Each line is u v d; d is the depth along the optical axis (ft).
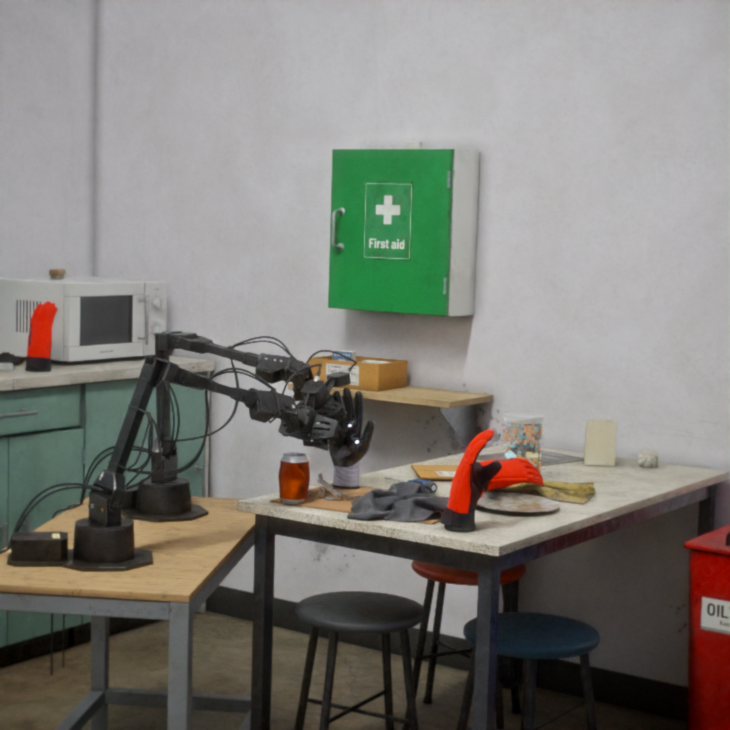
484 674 10.067
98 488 10.107
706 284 13.345
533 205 14.312
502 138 14.463
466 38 14.627
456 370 14.937
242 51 16.281
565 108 14.049
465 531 10.221
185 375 10.188
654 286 13.637
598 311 13.982
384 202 14.643
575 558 14.289
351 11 15.405
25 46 16.669
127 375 15.559
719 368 13.323
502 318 14.590
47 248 17.186
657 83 13.495
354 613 11.464
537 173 14.265
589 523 10.938
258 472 16.527
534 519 10.764
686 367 13.506
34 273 17.053
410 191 14.457
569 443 14.248
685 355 13.504
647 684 13.917
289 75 15.926
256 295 16.383
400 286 14.597
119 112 17.413
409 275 14.527
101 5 17.473
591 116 13.897
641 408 13.789
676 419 13.594
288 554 16.351
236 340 16.592
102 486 10.087
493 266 14.612
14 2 16.487
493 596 10.018
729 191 13.165
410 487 10.908
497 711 12.973
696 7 13.235
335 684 14.505
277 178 16.110
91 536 9.908
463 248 14.489
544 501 11.306
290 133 15.968
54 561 9.930
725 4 13.079
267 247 16.251
